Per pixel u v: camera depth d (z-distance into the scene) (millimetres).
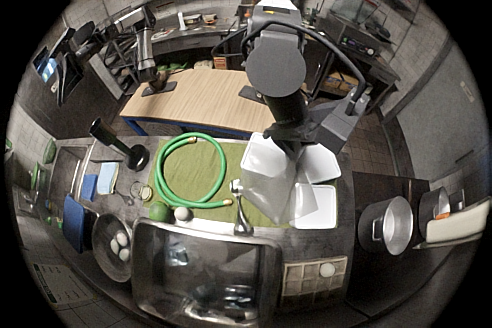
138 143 497
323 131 129
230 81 599
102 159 472
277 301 321
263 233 399
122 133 1459
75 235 254
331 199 367
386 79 937
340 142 121
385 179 643
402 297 155
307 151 415
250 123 516
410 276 244
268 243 256
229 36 235
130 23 230
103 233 330
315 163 401
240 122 517
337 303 300
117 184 436
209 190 439
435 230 55
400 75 970
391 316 117
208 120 520
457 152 361
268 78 124
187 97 566
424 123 830
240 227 358
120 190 429
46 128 439
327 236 392
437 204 358
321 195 370
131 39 1057
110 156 477
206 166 465
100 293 165
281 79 123
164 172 455
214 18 1022
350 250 370
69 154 622
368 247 436
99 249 290
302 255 374
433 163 732
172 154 478
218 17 1076
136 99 580
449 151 482
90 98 1021
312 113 181
